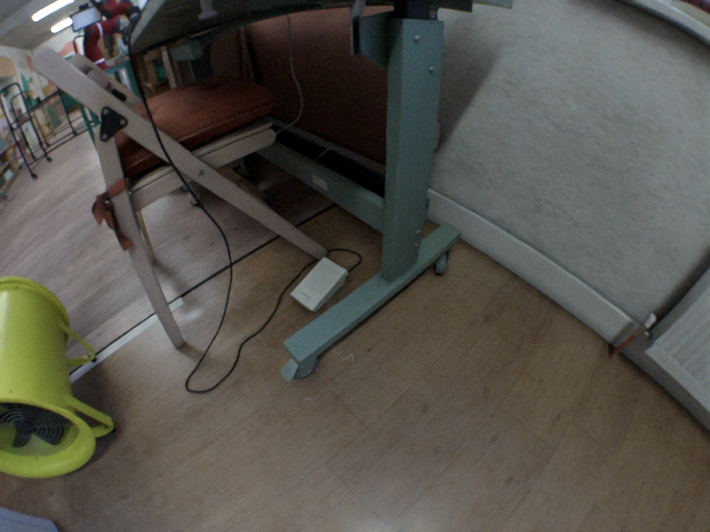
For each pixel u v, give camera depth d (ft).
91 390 1.939
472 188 2.765
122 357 2.230
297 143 3.617
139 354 2.270
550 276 2.452
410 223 1.962
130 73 4.719
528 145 2.058
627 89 1.169
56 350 1.473
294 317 2.577
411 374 2.175
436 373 2.166
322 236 3.292
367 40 1.050
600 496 1.211
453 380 2.113
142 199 1.554
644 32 0.821
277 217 2.337
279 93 4.483
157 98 1.813
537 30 1.428
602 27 1.045
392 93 1.275
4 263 3.315
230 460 1.703
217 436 1.824
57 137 11.476
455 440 1.785
